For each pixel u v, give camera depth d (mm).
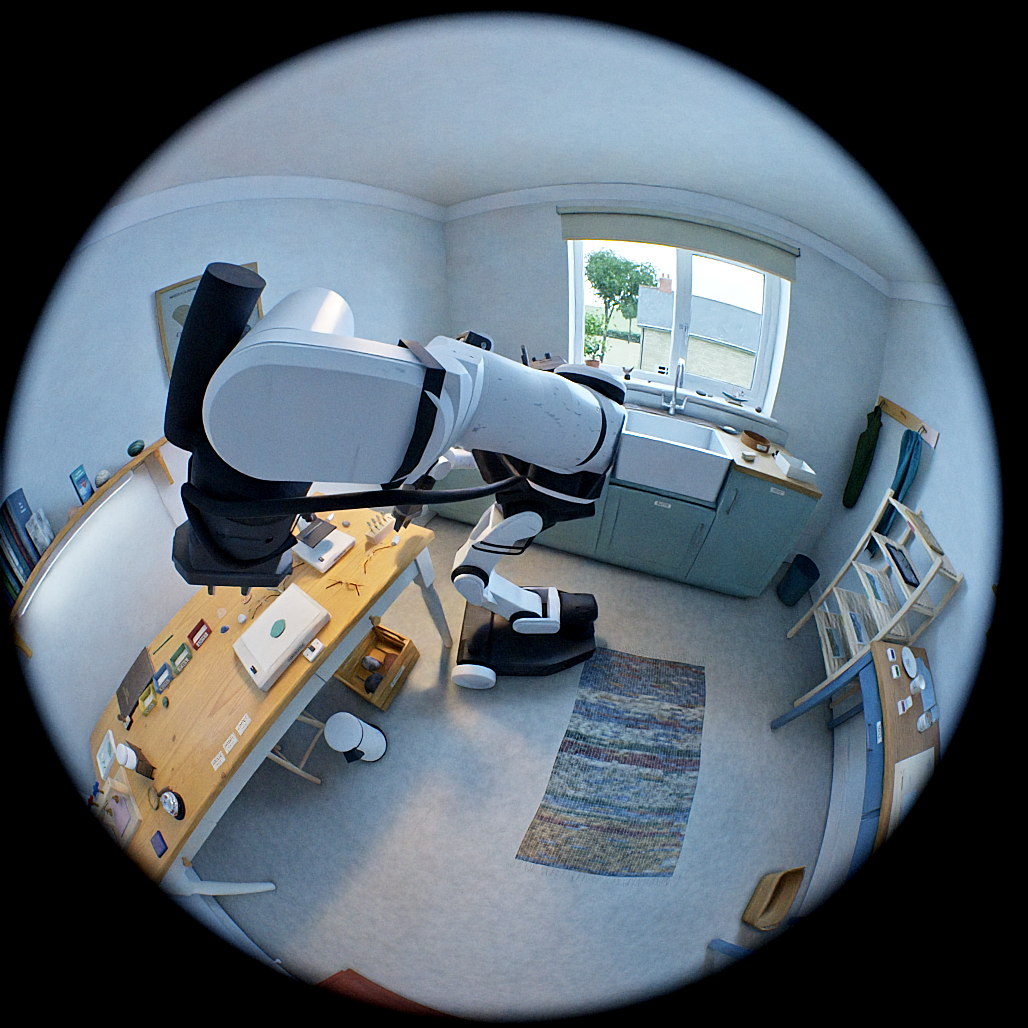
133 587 443
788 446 1236
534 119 338
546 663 1155
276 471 97
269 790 652
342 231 828
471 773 899
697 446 1465
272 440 86
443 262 1532
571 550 1904
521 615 1174
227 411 67
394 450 119
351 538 920
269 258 613
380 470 124
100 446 264
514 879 495
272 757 599
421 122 316
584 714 1082
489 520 1013
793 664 977
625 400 1656
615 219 976
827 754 448
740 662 1113
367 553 905
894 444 507
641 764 845
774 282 807
